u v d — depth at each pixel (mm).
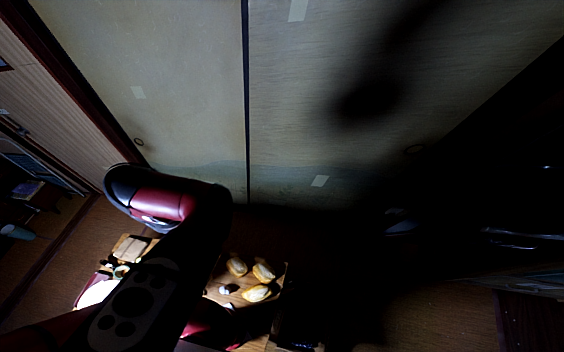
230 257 901
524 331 1092
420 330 1181
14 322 1739
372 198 1246
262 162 1166
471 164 857
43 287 1853
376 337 1205
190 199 243
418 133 791
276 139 983
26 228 2283
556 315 1097
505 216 868
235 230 1738
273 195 1485
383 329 1217
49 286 1845
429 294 1254
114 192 265
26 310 1772
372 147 900
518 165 643
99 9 669
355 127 829
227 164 1302
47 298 1789
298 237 1595
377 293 1311
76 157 1622
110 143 1329
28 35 764
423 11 497
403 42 558
